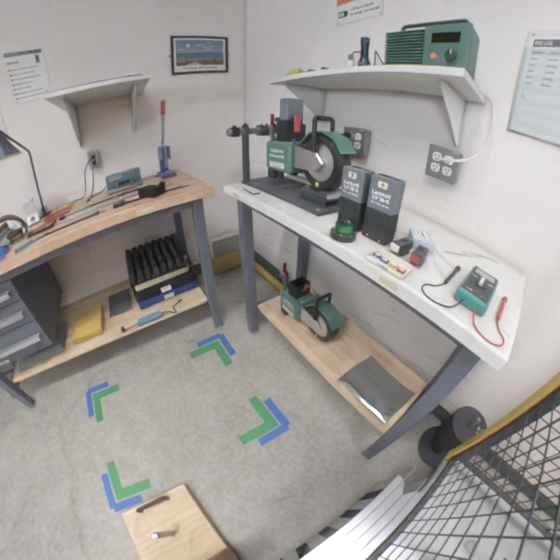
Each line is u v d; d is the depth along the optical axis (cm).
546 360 49.3
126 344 137.9
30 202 78.5
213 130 144.3
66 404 94.9
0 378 67.7
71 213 89.2
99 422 92.4
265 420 106.9
